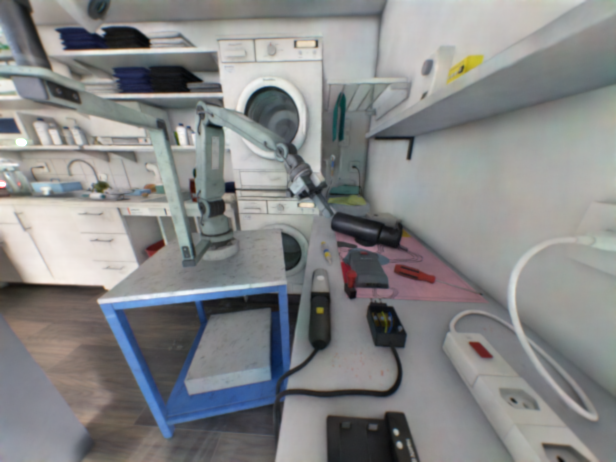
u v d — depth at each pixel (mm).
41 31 1576
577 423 236
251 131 564
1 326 607
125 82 1411
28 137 1608
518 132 404
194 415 860
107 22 1519
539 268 359
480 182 497
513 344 337
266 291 697
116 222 1514
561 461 188
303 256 1488
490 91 297
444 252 635
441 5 684
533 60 205
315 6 1352
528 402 232
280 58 1092
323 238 790
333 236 811
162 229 1535
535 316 364
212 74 1616
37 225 1621
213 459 829
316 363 305
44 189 1729
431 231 712
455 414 244
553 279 337
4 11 217
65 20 1499
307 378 284
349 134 1720
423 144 783
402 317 394
